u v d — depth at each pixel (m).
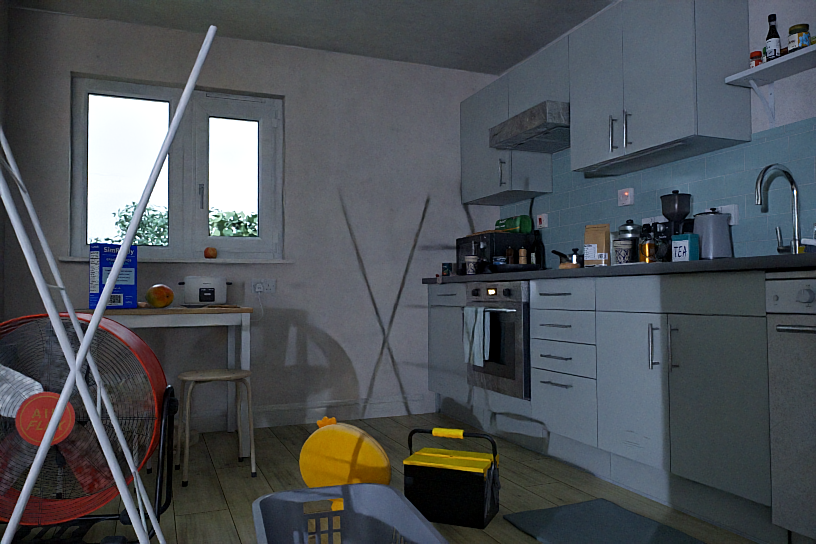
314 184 3.994
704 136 2.525
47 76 3.446
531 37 3.860
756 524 2.007
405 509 1.580
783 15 2.488
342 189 4.063
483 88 4.091
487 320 3.344
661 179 3.068
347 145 4.086
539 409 3.023
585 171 3.235
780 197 2.485
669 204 3.020
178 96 3.787
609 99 2.958
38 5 3.388
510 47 4.015
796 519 1.802
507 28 3.727
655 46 2.688
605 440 2.581
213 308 3.058
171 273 3.653
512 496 2.475
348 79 4.105
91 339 1.027
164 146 1.086
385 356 4.135
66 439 2.045
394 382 4.153
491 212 4.477
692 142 2.625
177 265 3.666
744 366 1.977
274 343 3.864
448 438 3.476
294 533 1.680
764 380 1.912
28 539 2.073
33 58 3.424
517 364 3.130
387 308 4.152
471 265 3.697
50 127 3.443
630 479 2.537
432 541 1.383
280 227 3.992
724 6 2.579
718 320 2.069
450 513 2.175
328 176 4.031
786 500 1.831
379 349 4.121
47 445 0.993
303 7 3.435
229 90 3.839
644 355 2.379
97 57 3.544
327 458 2.259
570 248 3.734
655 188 3.105
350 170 4.088
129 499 1.043
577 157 3.178
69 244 3.514
